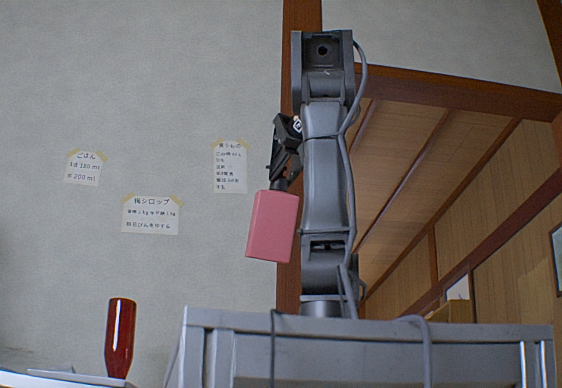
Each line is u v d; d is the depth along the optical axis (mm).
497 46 2097
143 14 1922
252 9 1992
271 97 1846
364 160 3722
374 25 2040
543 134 2961
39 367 1396
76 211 1596
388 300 5367
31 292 1477
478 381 508
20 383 824
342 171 789
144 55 1850
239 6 1991
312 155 800
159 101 1784
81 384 842
